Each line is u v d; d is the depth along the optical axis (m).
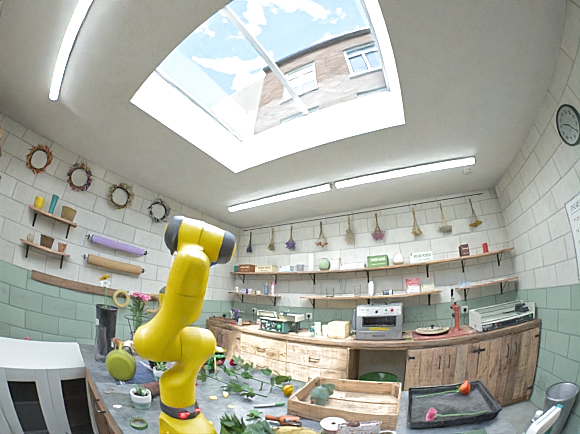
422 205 2.401
